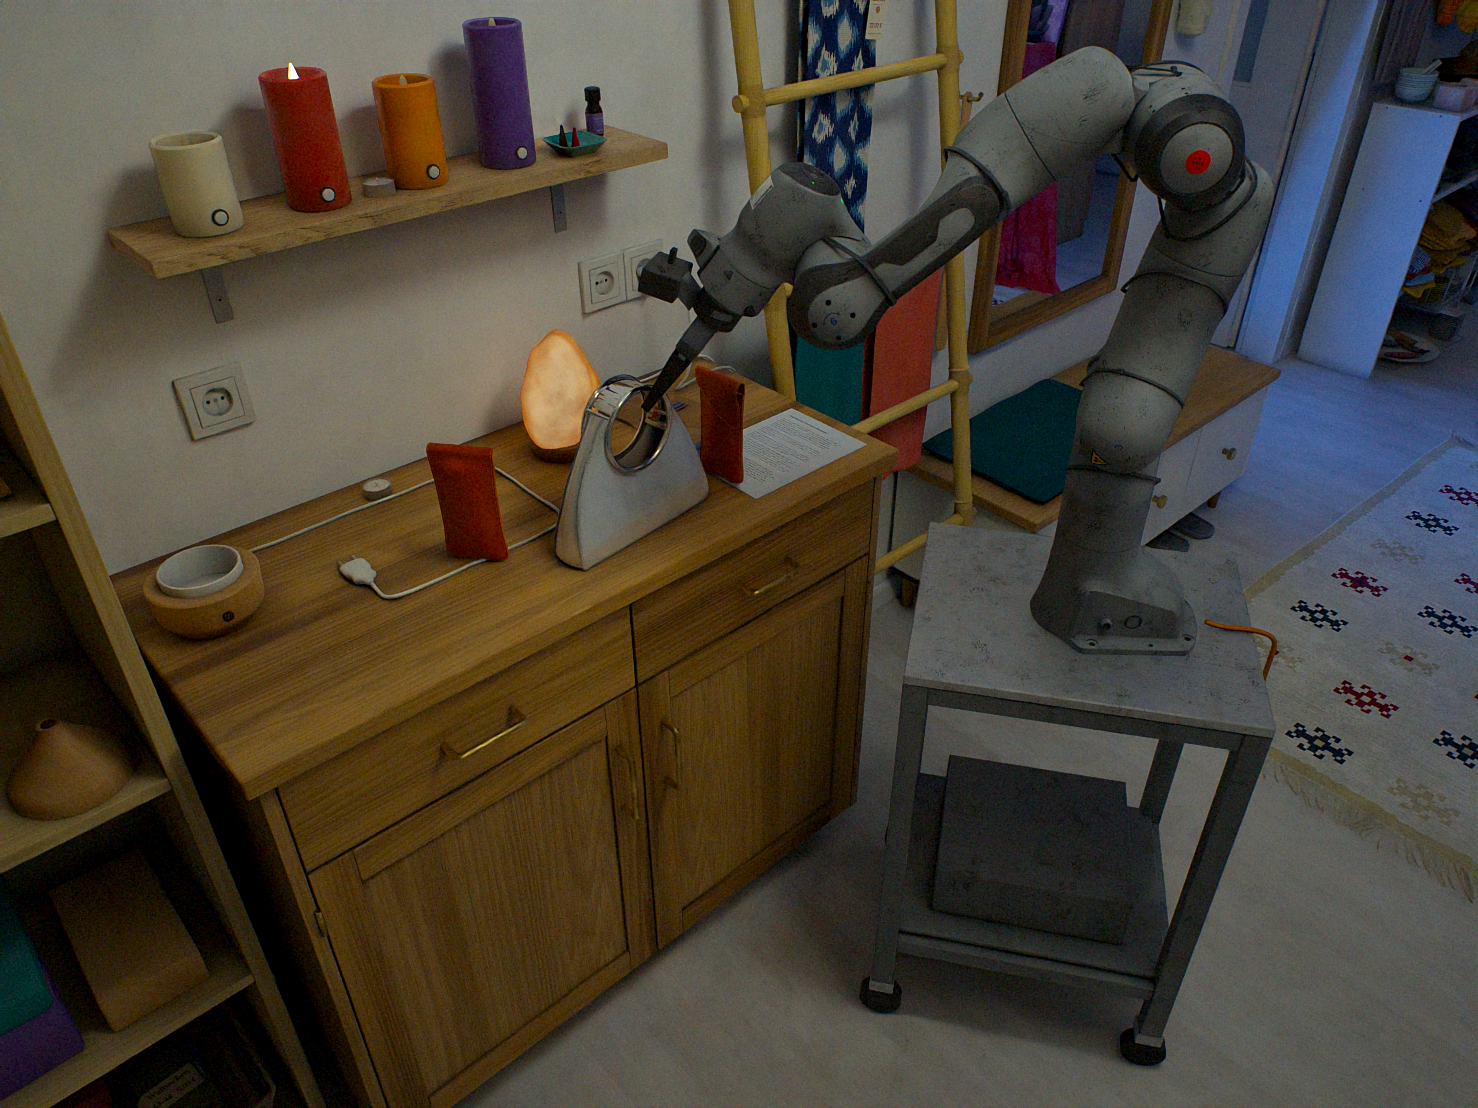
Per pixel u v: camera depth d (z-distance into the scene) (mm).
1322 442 3522
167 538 1475
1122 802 1839
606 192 1724
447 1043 1583
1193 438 2761
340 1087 1768
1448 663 2617
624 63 1648
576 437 1651
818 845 2173
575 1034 1842
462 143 1526
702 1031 1846
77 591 1165
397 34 1404
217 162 1216
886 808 2252
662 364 1960
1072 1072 1784
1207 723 1374
